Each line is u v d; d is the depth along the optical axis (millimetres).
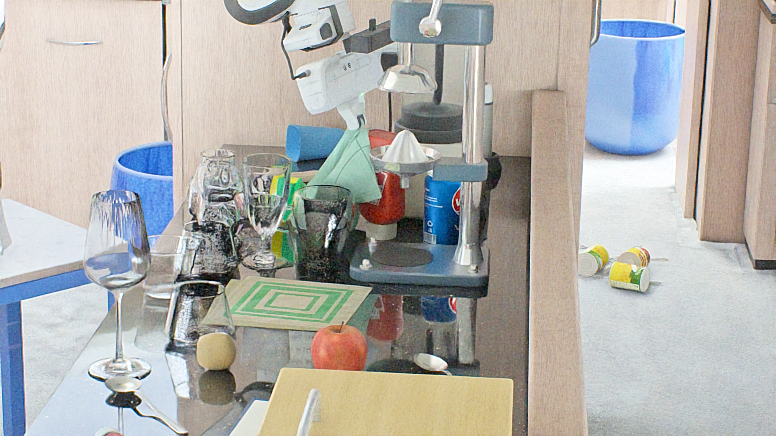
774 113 5422
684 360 4864
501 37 3294
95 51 5144
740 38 5686
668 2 7251
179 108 3383
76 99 5189
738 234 5868
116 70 5155
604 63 6778
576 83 3302
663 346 4964
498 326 2464
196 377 2262
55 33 5138
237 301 2533
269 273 2661
